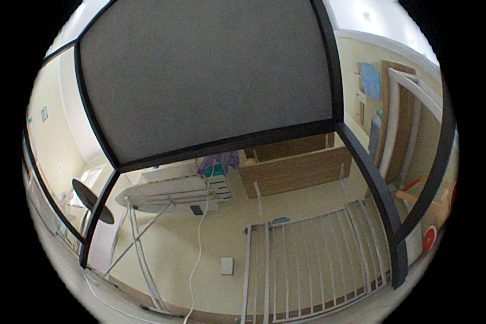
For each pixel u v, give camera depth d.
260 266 0.874
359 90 1.289
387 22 1.093
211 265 0.944
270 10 0.516
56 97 1.794
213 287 0.809
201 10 0.519
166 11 0.498
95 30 0.425
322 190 1.171
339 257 0.691
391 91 0.497
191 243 1.110
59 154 2.197
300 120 0.825
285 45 0.616
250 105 0.793
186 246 1.096
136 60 0.640
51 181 1.679
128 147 0.951
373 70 0.898
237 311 0.643
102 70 0.633
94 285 0.209
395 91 0.461
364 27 1.488
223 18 0.550
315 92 0.734
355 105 1.555
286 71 0.688
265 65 0.679
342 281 0.603
